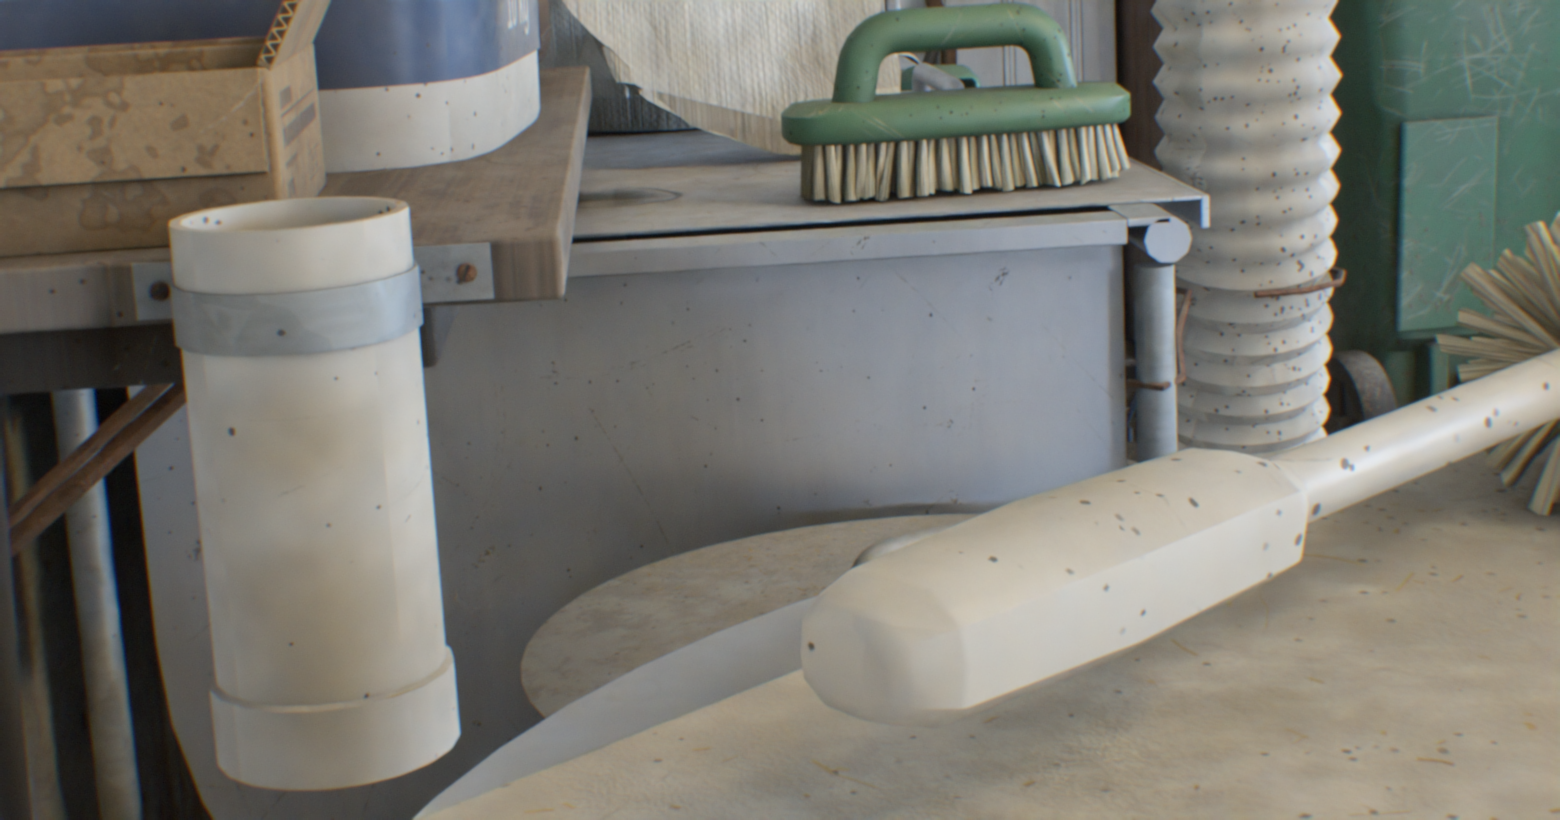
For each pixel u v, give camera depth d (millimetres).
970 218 1545
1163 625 356
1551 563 461
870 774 371
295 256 574
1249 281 1221
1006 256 1065
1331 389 3607
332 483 587
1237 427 1266
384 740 603
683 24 1302
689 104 1277
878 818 353
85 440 986
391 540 600
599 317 1057
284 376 580
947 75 1327
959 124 1112
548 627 916
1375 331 3584
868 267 1062
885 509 1085
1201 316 1239
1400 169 3455
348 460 588
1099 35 3995
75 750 1172
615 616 918
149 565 1065
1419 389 3584
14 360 669
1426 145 3445
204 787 1089
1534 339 498
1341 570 464
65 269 635
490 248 642
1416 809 346
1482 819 342
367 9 806
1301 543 385
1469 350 502
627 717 452
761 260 1034
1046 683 344
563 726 449
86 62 766
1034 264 1067
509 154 848
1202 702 395
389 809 1097
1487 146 3463
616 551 1080
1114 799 356
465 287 642
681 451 1073
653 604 928
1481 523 491
